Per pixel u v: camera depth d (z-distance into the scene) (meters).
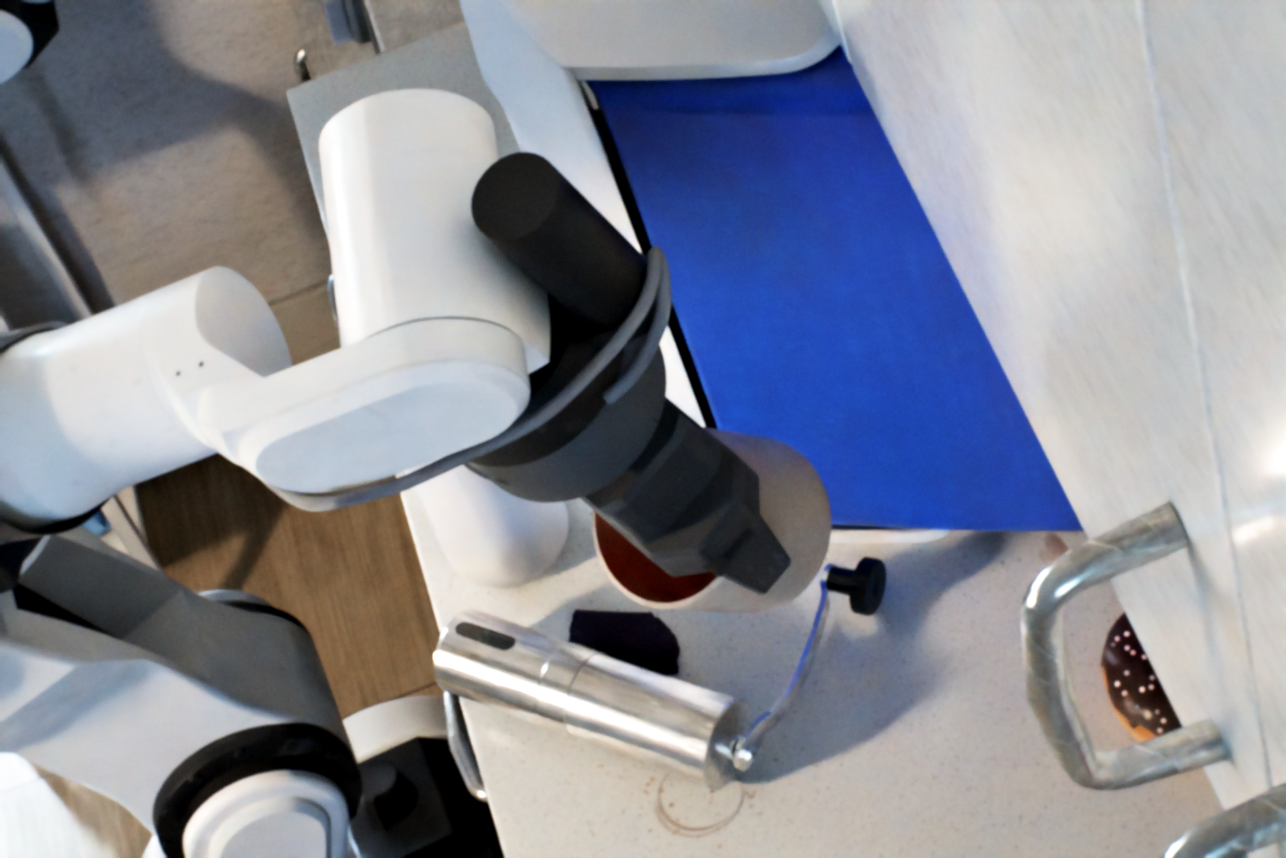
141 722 1.898
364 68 1.993
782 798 1.533
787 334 1.491
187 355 1.062
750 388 1.536
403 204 1.043
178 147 2.833
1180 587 0.750
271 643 1.999
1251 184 0.500
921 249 1.414
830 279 1.448
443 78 1.966
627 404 1.121
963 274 0.958
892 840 1.501
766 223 1.427
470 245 1.041
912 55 0.877
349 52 2.290
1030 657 0.732
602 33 1.387
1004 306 0.886
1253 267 0.523
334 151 1.069
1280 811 0.653
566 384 1.087
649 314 1.087
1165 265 0.605
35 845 2.745
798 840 1.514
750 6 1.374
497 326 1.031
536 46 1.402
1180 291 0.599
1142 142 0.580
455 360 1.015
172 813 1.941
